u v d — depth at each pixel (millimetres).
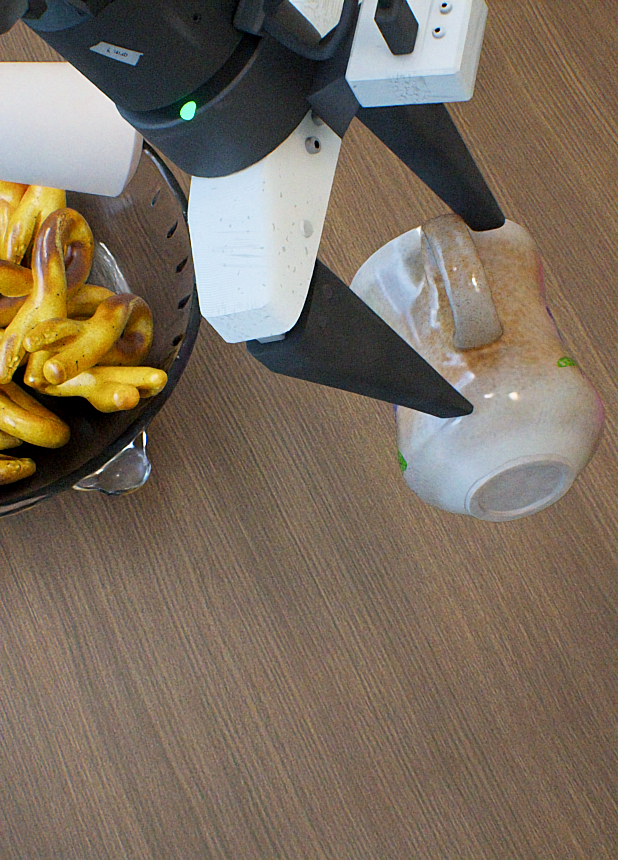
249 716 992
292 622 1016
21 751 979
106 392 997
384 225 1129
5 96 895
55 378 993
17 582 1020
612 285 1116
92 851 957
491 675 1006
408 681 1003
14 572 1023
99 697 993
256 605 1019
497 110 1169
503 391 779
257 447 1061
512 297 810
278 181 680
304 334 690
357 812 970
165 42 641
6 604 1015
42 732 984
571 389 788
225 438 1063
